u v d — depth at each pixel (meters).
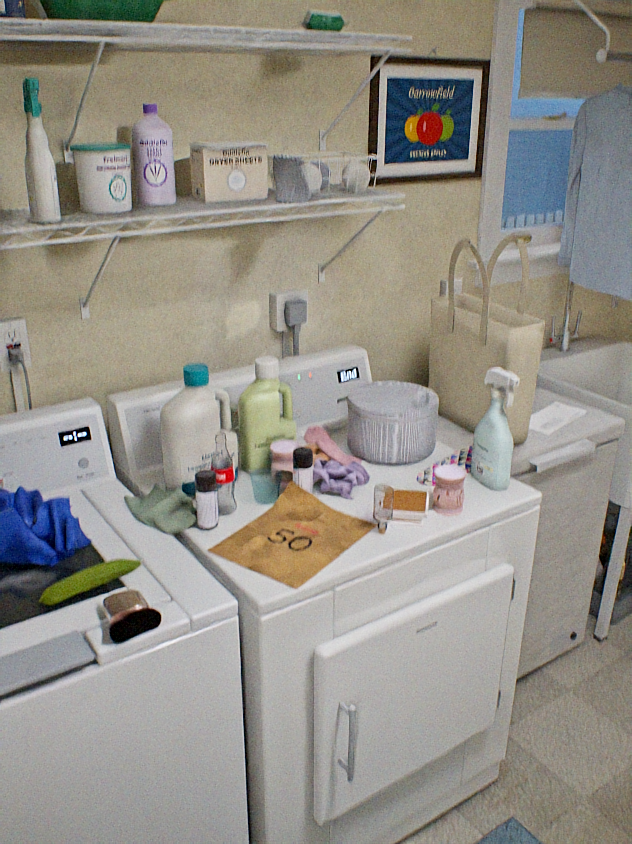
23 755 1.224
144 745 1.361
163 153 1.699
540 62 2.438
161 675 1.330
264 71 1.941
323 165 1.942
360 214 2.250
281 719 1.496
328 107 2.076
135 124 1.697
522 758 2.195
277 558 1.496
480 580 1.666
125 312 1.946
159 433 1.846
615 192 2.405
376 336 2.437
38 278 1.797
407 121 2.225
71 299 1.857
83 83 1.711
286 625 1.418
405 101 2.198
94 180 1.605
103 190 1.615
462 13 2.218
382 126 2.182
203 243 2.003
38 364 1.864
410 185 2.318
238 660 1.421
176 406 1.637
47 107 1.685
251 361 2.206
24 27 1.408
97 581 1.385
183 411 1.628
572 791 2.086
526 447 2.109
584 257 2.547
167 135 1.695
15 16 1.387
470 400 2.163
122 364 1.987
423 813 1.935
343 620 1.502
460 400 2.204
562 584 2.400
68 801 1.306
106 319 1.924
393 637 1.545
